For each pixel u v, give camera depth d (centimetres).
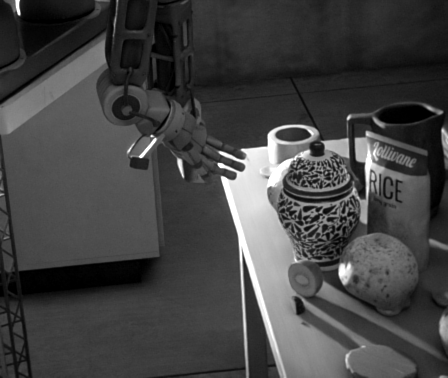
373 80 511.2
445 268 190.6
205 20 512.5
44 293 369.8
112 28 185.1
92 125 349.6
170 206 417.4
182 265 378.7
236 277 369.0
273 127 473.7
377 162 189.5
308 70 522.9
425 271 190.3
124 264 368.4
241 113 489.7
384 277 175.8
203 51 517.3
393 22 517.3
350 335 175.4
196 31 514.0
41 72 206.9
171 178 438.3
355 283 177.9
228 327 343.5
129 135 351.3
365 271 177.0
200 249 387.3
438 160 201.8
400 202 186.7
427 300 182.4
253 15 512.8
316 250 190.4
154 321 349.8
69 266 367.6
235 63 520.0
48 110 347.3
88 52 216.9
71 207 358.5
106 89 185.5
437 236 200.4
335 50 520.4
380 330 176.0
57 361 334.8
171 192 427.6
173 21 189.4
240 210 215.1
